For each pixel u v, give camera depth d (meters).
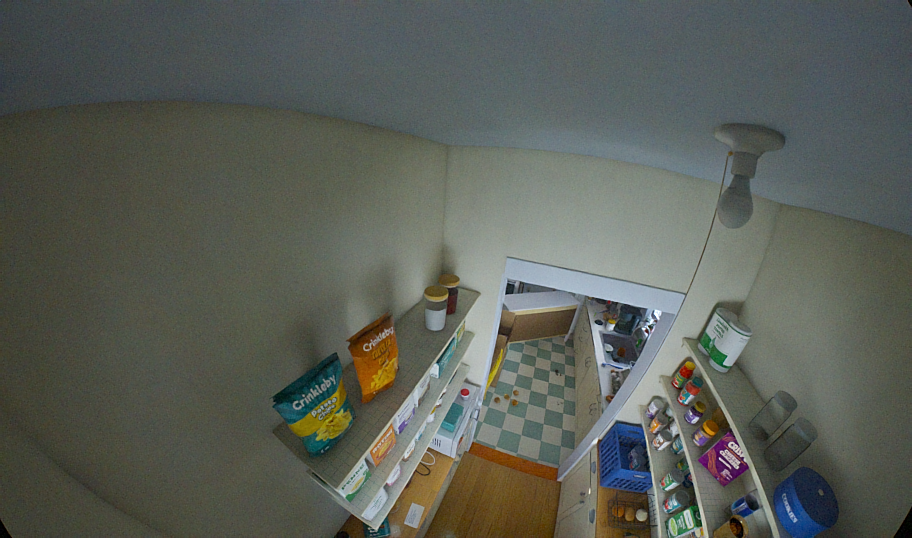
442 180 1.153
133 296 0.197
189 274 0.287
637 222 0.881
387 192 0.784
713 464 0.449
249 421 0.403
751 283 0.679
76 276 0.112
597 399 1.725
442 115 0.510
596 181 0.907
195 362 0.298
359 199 0.669
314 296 0.578
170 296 0.256
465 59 0.223
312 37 0.158
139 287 0.206
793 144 0.137
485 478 1.700
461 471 1.765
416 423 0.828
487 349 1.433
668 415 0.946
